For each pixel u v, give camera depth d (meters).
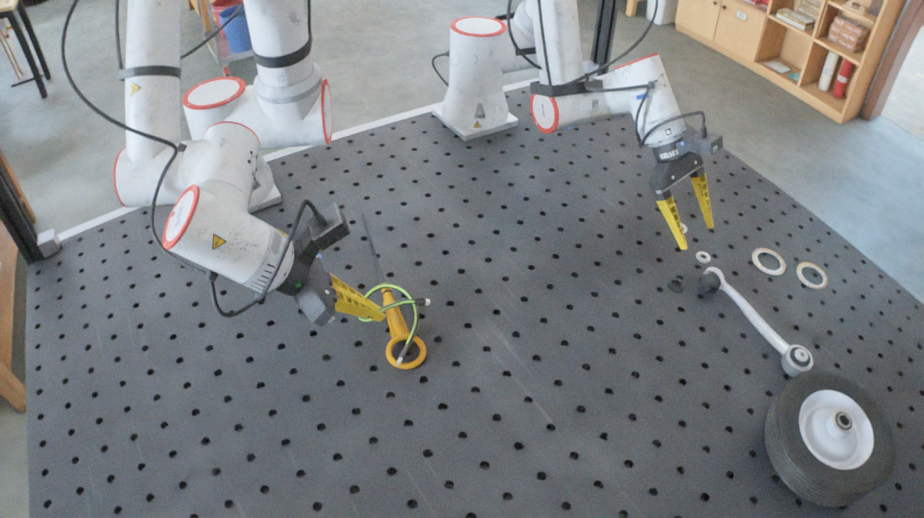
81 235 0.950
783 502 0.610
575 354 0.796
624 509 0.621
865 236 2.318
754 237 0.998
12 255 1.817
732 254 0.961
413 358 0.785
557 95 0.885
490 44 1.086
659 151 0.895
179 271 0.891
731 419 0.711
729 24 3.630
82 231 0.959
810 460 0.592
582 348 0.805
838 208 2.473
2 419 1.466
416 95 3.071
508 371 0.775
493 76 1.142
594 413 0.724
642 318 0.848
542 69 0.901
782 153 2.819
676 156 0.885
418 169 1.117
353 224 0.990
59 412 0.665
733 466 0.657
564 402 0.737
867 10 2.811
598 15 1.366
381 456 0.671
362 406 0.724
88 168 2.556
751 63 3.644
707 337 0.820
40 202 2.342
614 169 1.140
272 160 1.134
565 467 0.666
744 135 2.929
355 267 0.913
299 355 0.780
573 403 0.736
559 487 0.646
